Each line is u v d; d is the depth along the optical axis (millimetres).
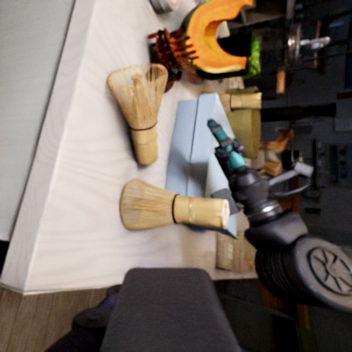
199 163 435
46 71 335
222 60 460
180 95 513
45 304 1365
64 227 257
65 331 1484
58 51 337
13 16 417
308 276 279
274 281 309
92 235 293
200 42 445
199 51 448
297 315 1636
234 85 936
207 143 441
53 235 246
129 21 356
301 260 285
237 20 2284
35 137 306
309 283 277
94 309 88
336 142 4628
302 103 5043
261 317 4349
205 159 433
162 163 446
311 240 297
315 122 4851
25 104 334
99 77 302
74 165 268
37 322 1325
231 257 866
